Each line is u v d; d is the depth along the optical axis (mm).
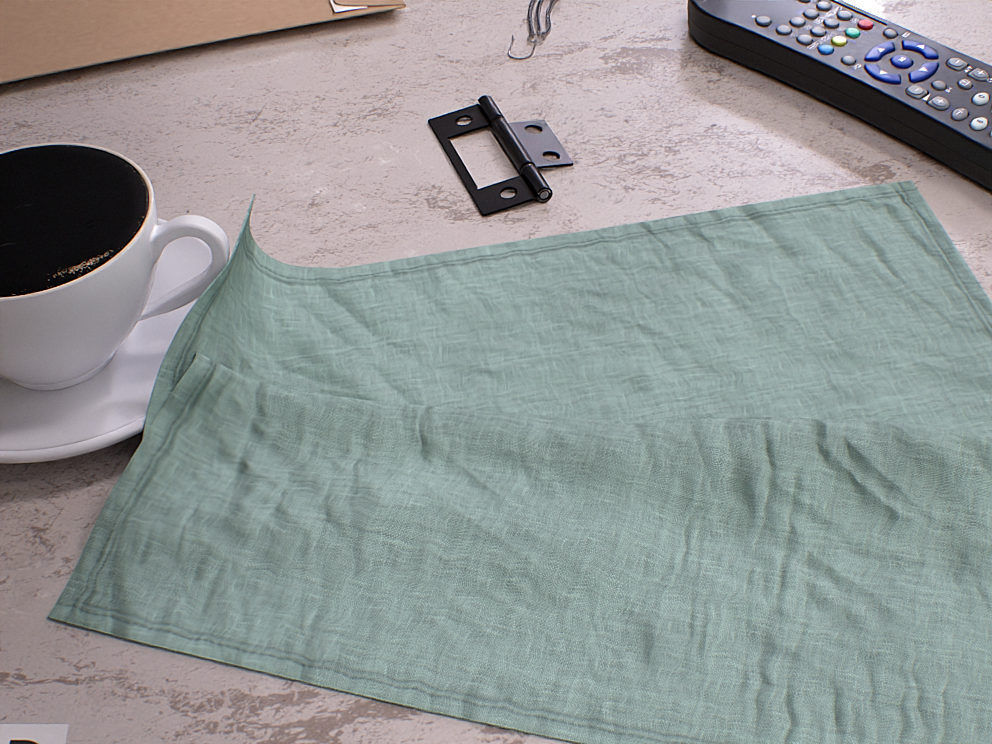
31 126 764
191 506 570
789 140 735
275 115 762
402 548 557
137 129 758
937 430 566
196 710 515
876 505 564
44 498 585
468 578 547
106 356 610
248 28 806
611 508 564
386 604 543
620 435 578
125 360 631
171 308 615
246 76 788
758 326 641
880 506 563
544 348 635
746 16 774
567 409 610
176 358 592
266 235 695
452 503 565
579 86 772
